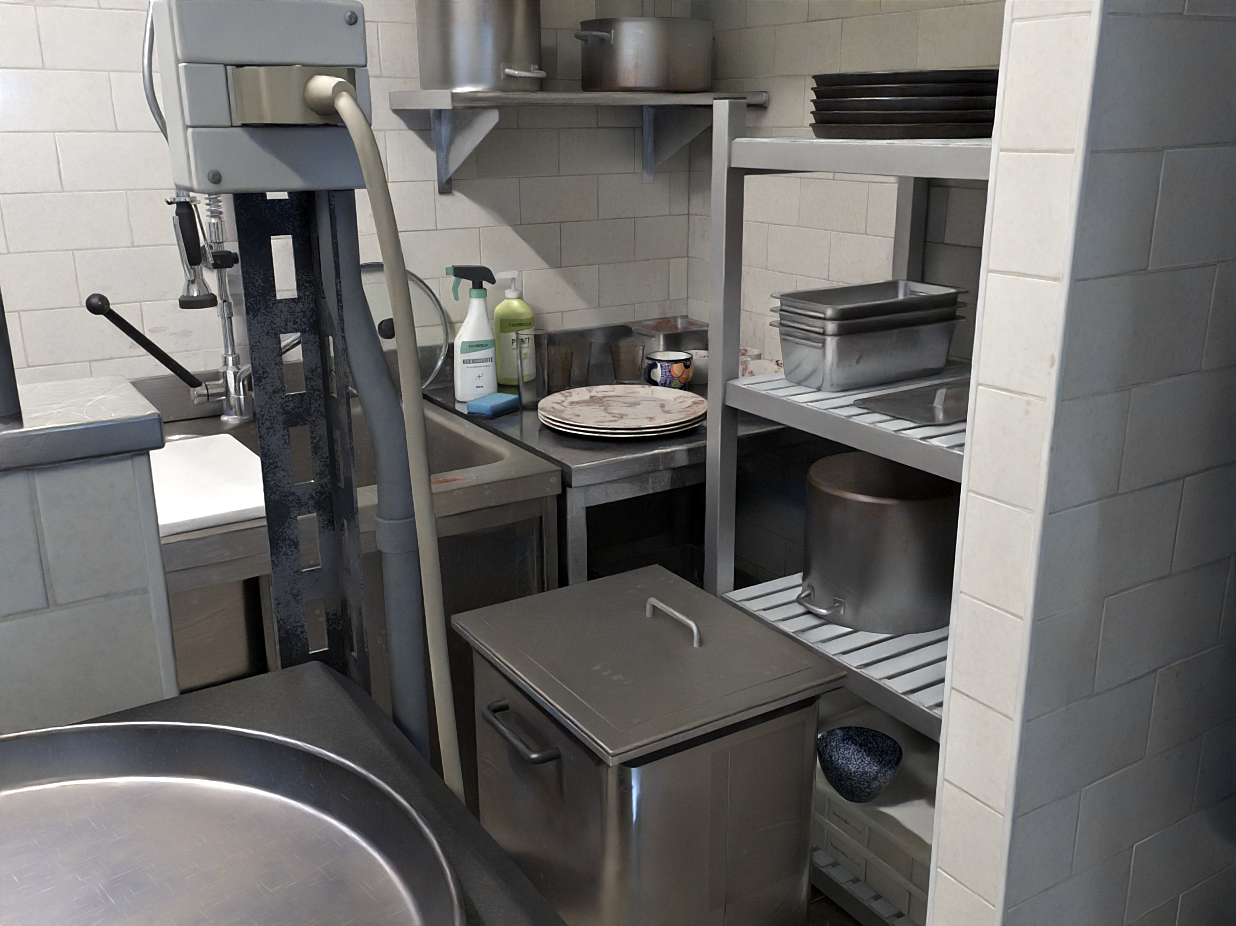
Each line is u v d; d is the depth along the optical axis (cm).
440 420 224.8
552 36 247.8
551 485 191.6
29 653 57.9
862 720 229.2
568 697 147.5
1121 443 103.7
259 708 55.2
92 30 201.9
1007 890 111.3
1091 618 108.0
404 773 49.6
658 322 271.5
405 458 59.0
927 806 201.1
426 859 41.5
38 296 207.3
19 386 63.0
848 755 209.2
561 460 196.5
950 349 214.8
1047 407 97.7
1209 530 115.2
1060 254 94.5
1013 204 97.6
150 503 59.1
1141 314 100.6
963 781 113.4
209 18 49.3
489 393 237.3
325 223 55.8
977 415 104.4
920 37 209.5
